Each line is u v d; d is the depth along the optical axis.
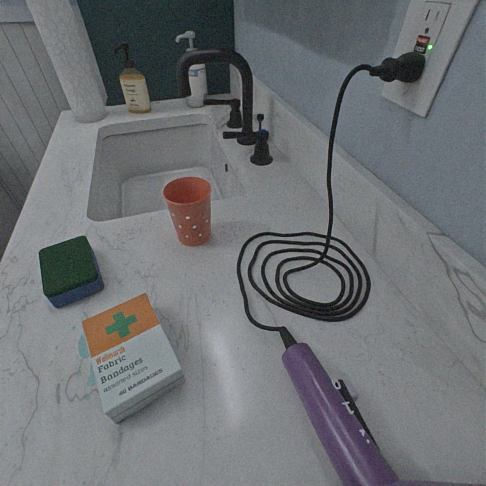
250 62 0.818
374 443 0.237
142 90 0.830
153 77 0.909
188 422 0.285
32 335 0.353
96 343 0.307
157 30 0.835
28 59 1.191
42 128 1.364
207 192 0.440
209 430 0.279
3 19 1.095
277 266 0.423
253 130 0.777
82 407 0.295
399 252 0.380
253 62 0.796
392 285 0.402
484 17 0.256
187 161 0.953
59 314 0.374
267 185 0.585
